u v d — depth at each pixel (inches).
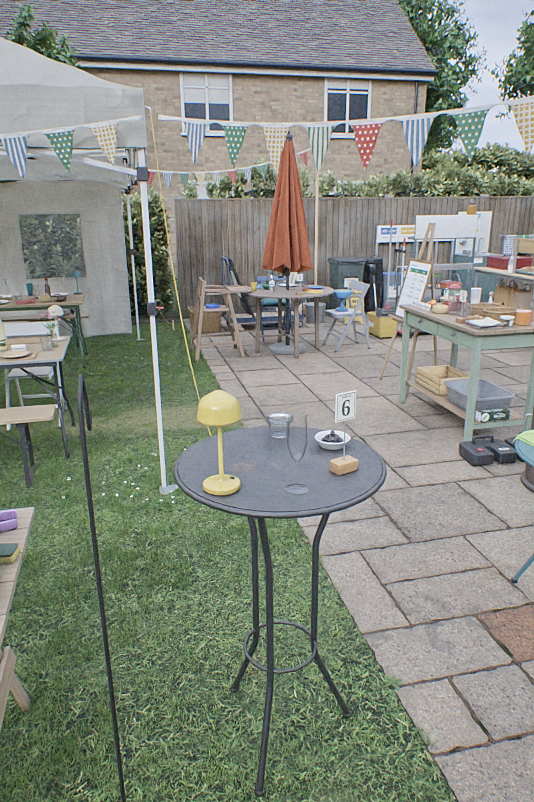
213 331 329.88
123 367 259.59
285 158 259.09
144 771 74.90
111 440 178.88
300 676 89.73
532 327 164.19
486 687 87.49
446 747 77.92
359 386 231.45
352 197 375.74
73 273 267.61
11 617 102.43
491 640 96.87
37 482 153.37
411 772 74.46
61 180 283.24
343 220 377.95
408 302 220.59
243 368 258.23
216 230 361.10
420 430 186.33
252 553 75.69
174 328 342.15
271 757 76.65
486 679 88.95
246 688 87.59
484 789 72.34
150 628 100.17
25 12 413.29
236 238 365.34
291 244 269.17
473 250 304.46
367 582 111.96
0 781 73.32
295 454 70.57
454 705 84.43
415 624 100.68
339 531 129.42
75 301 251.23
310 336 319.13
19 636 98.58
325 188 391.45
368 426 189.99
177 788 72.47
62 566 117.59
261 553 121.10
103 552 122.20
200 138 118.35
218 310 269.95
